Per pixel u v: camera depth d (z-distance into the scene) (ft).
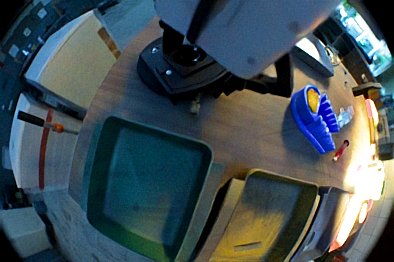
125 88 0.543
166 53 0.440
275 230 0.384
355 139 0.455
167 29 0.328
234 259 0.358
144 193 0.438
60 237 2.325
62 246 2.149
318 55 0.603
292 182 0.394
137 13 4.889
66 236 2.430
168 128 0.500
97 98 0.540
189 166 0.457
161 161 0.462
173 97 0.405
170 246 0.374
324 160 0.449
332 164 0.439
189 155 0.465
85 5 3.894
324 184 0.420
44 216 2.485
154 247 0.346
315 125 0.391
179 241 0.338
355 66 1.449
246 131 0.492
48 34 2.118
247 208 0.418
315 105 0.380
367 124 0.474
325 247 0.216
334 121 0.384
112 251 2.549
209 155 0.375
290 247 0.274
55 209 2.729
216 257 0.367
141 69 0.481
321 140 0.408
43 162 1.192
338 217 0.272
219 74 0.406
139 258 2.552
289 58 0.178
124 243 0.304
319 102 0.398
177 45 0.443
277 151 0.472
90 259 2.269
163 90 0.466
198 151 0.459
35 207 1.978
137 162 0.462
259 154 0.472
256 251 0.364
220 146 0.482
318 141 0.430
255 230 0.393
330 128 0.433
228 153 0.476
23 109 0.661
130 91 0.538
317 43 0.588
